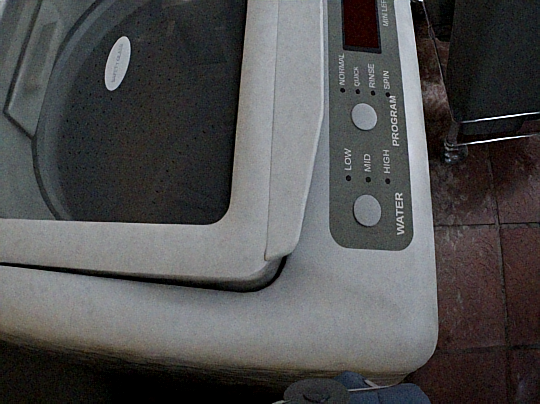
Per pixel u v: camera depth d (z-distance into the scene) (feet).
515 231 3.868
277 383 1.771
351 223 1.095
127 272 1.017
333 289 1.051
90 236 1.039
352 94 1.217
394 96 1.218
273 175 1.038
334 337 1.015
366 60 1.257
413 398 0.328
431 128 4.383
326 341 1.015
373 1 1.333
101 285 1.021
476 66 3.108
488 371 3.529
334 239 1.082
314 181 1.143
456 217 4.036
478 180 4.104
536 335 3.526
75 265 1.029
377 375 1.277
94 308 1.004
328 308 1.035
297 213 1.002
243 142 1.077
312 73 1.121
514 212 3.925
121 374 2.311
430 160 4.275
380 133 1.179
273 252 0.979
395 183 1.132
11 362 2.586
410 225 1.095
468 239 3.946
